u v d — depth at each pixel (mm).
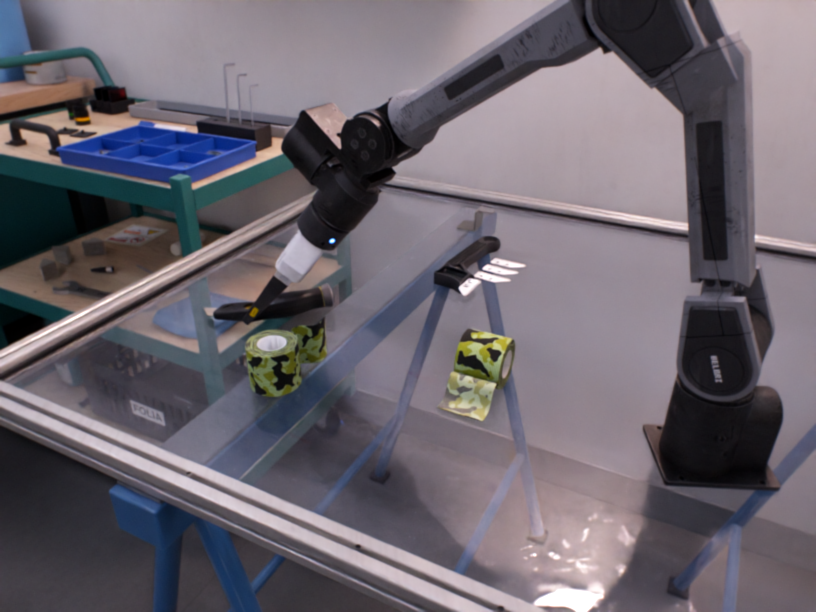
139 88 1730
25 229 1776
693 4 482
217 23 1527
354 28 1373
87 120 1467
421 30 1308
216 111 1529
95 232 1751
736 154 466
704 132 469
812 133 1078
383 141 619
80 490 1630
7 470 1691
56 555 1455
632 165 1233
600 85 1197
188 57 1610
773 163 1123
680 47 439
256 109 1583
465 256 959
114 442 613
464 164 1392
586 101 1221
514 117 1297
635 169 1233
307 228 719
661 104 1164
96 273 1531
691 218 503
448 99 574
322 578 1406
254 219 1744
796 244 1023
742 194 477
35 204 1785
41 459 1728
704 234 497
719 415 544
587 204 1305
